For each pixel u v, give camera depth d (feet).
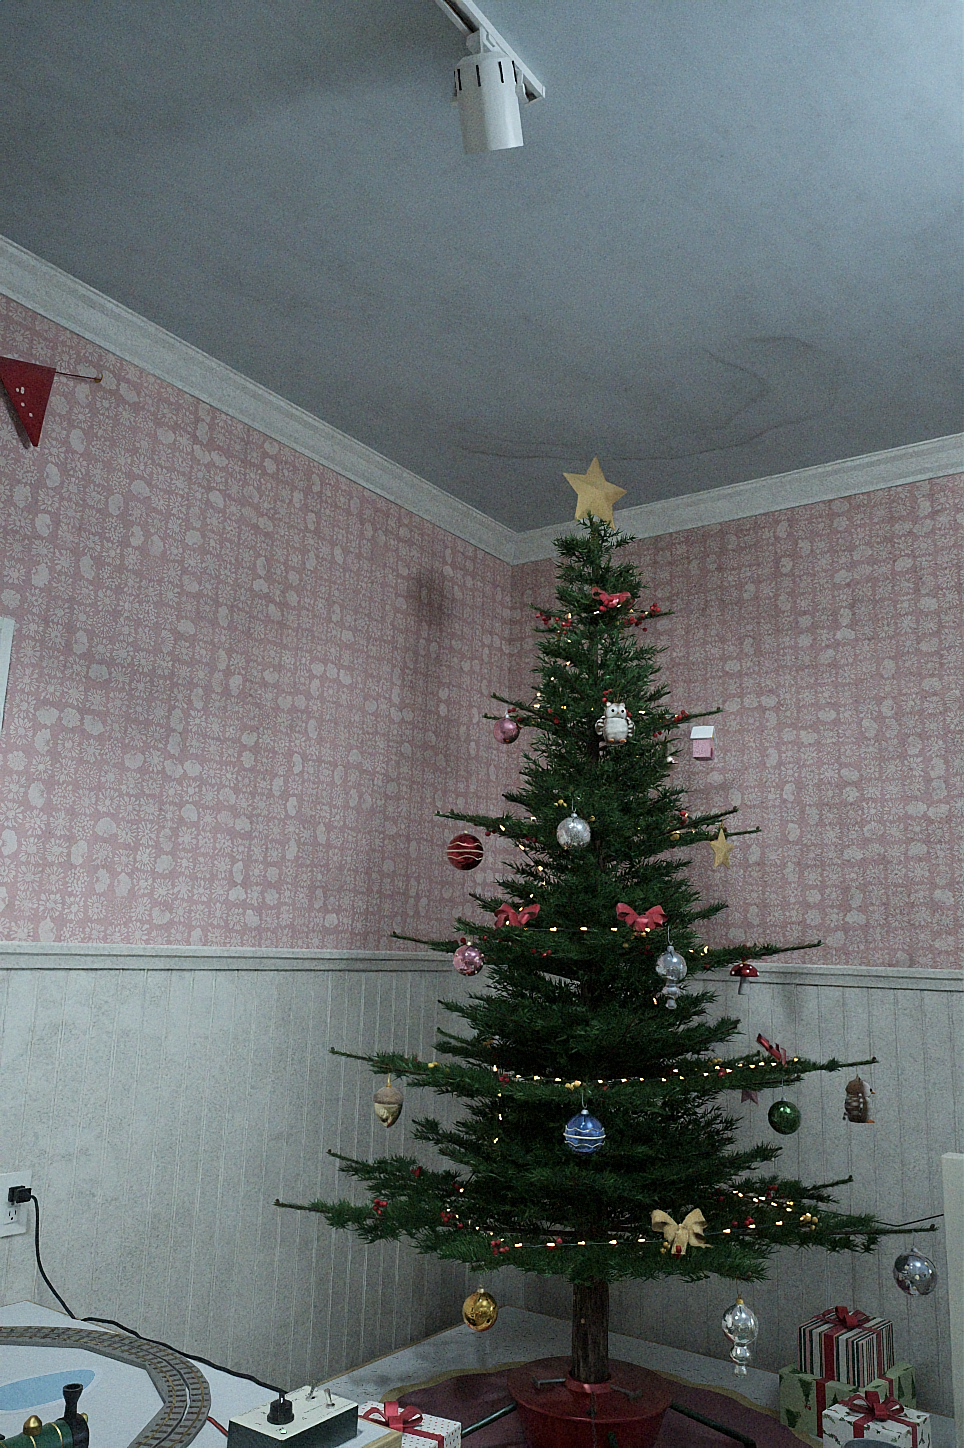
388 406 9.525
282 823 9.259
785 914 10.001
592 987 7.965
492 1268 6.133
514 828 7.778
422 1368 8.859
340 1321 9.259
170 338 8.498
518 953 7.578
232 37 5.688
